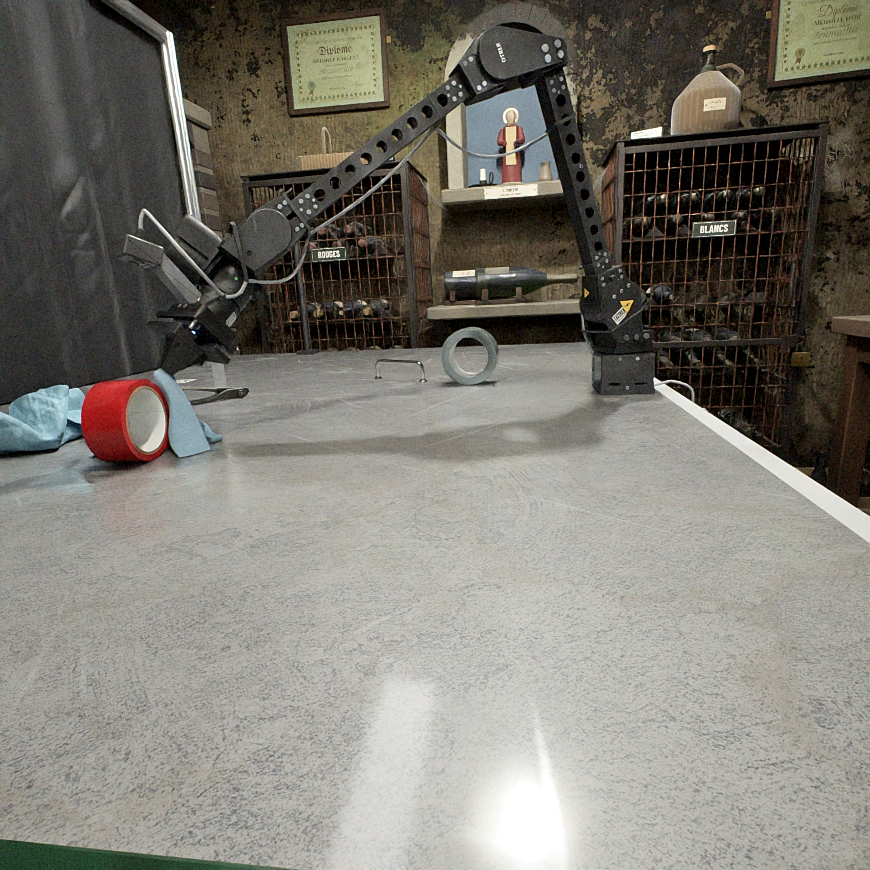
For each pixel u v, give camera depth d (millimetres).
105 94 1450
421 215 2252
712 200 1966
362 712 249
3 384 1157
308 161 2137
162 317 717
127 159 1547
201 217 1995
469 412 842
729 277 2260
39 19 1251
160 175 1673
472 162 2278
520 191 2056
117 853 192
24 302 1200
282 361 1659
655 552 381
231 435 776
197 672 282
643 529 417
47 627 329
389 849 187
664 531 412
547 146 2217
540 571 363
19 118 1201
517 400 912
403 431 748
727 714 237
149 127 1625
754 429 2168
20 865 201
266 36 2303
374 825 196
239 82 2367
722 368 2160
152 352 1625
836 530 399
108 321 1437
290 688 267
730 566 357
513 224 2345
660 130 2013
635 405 831
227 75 2367
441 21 2181
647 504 463
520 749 225
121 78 1521
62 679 282
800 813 192
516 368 1269
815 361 2295
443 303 2484
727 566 357
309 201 733
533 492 503
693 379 2392
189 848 191
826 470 2349
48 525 485
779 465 548
